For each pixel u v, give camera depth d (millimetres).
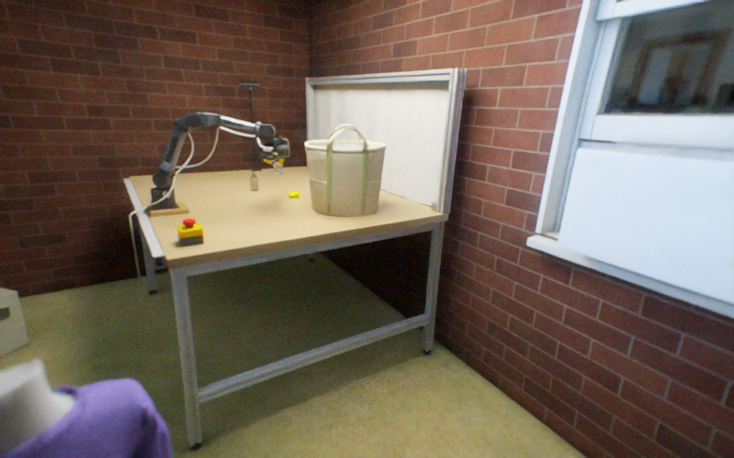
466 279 1904
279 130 3035
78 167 2494
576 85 1375
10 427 719
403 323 1909
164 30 2514
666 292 1177
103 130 2501
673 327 1223
